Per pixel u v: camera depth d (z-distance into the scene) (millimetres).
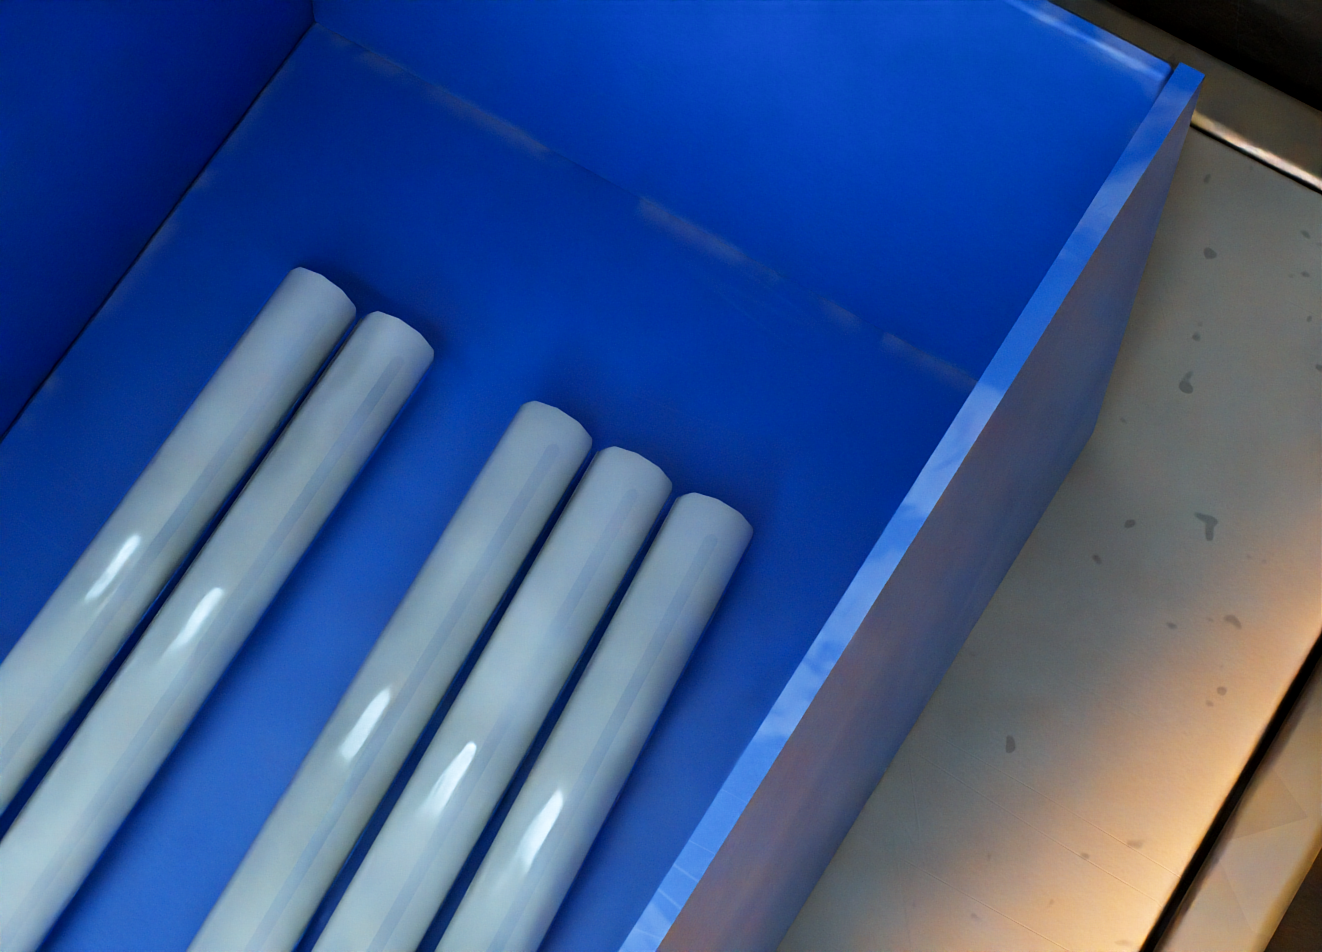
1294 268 505
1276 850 471
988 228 457
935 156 450
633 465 474
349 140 504
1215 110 515
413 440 486
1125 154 407
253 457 478
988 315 475
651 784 467
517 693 461
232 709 470
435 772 457
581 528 470
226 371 478
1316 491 491
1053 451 462
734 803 375
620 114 485
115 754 456
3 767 456
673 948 379
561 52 480
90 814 453
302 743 468
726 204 489
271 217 499
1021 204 449
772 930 448
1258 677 480
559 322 494
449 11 487
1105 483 491
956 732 476
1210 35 554
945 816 471
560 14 472
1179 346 499
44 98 444
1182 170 510
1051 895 467
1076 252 402
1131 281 446
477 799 456
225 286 494
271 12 497
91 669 464
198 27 476
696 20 455
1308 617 484
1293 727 478
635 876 462
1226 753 476
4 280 460
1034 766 474
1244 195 509
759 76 458
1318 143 513
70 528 479
